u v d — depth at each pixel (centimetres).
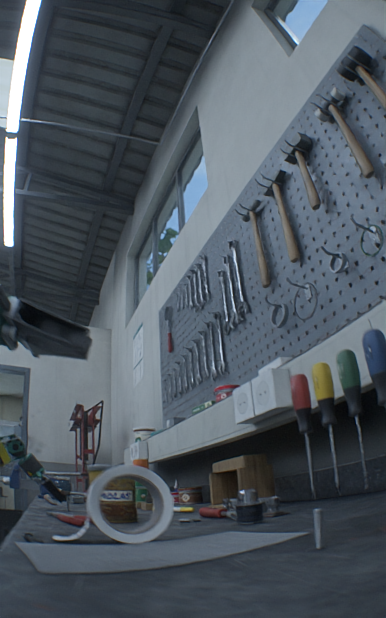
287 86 122.4
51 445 312.6
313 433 90.2
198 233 189.3
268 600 14.6
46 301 591.4
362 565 17.4
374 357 43.7
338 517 42.0
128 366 298.9
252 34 156.2
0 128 315.5
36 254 490.0
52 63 254.2
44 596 14.5
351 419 78.7
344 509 49.0
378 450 68.8
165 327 212.6
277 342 109.5
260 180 131.4
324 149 97.6
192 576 21.8
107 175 349.7
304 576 18.2
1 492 445.3
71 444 320.9
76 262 492.0
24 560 22.8
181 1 201.1
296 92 116.5
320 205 93.6
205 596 16.6
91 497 38.7
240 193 145.6
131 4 198.7
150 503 102.4
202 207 189.0
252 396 79.9
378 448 68.9
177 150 259.4
